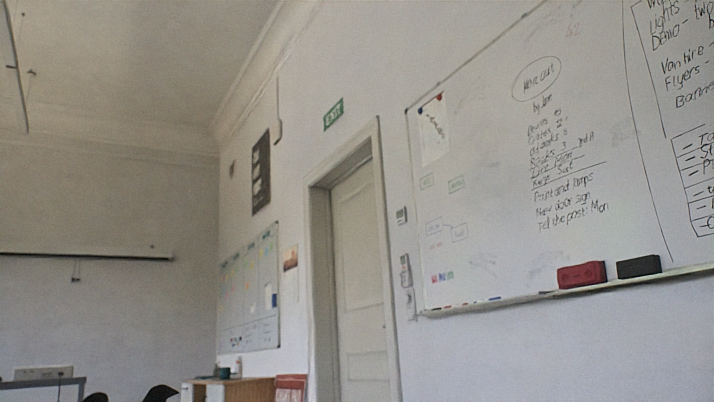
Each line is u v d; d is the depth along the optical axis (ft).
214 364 17.947
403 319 7.932
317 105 11.800
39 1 12.485
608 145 4.966
